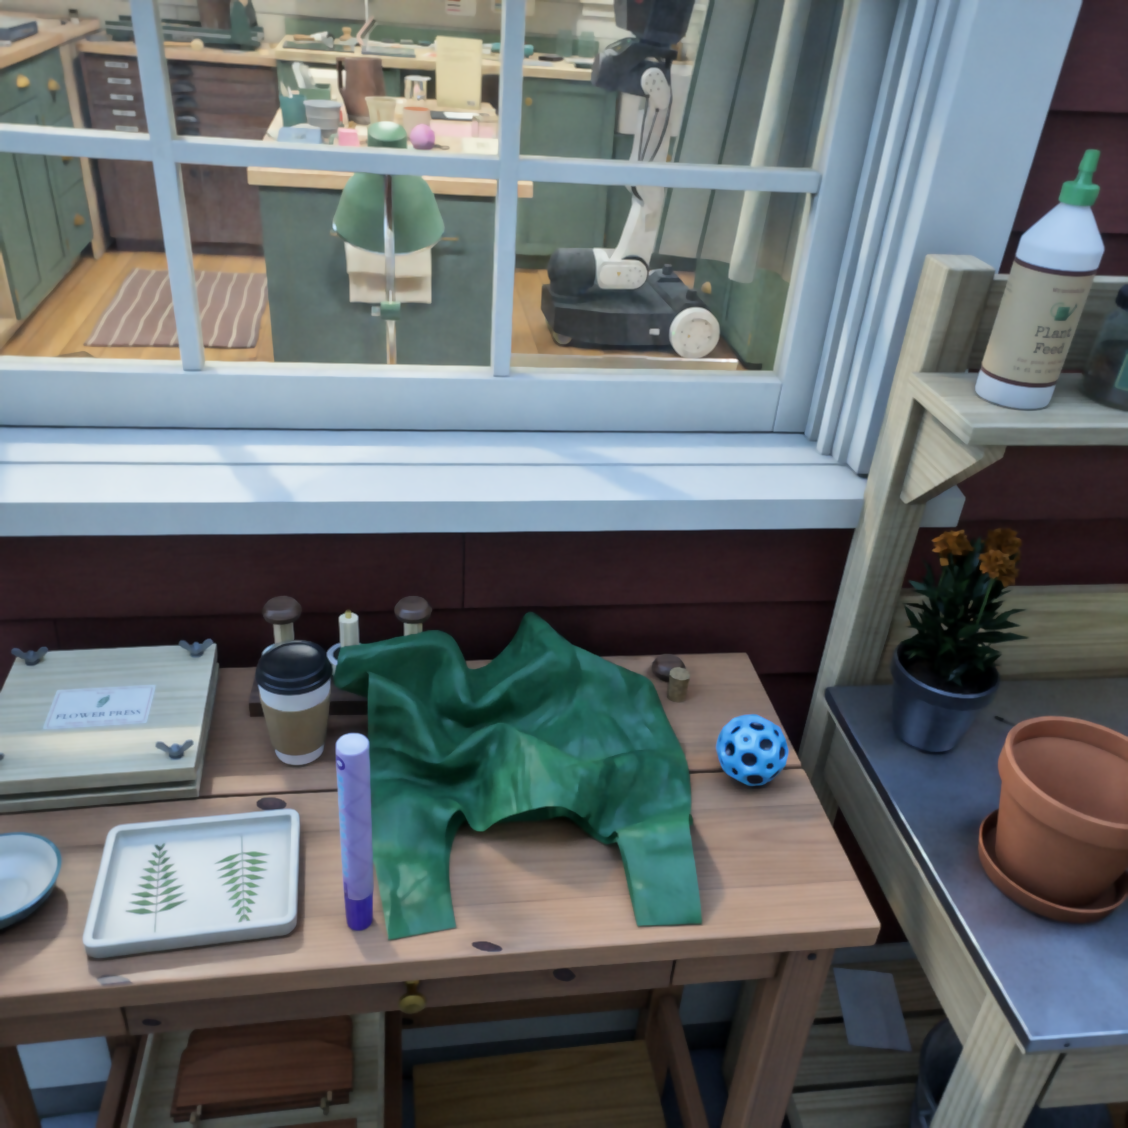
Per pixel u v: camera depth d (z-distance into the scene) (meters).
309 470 0.989
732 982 1.502
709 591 1.133
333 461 0.999
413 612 0.986
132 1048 1.263
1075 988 0.808
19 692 0.955
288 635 0.993
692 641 1.171
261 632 1.084
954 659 0.975
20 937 0.780
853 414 1.052
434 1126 1.231
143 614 1.045
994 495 1.121
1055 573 1.191
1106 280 0.915
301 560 1.044
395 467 1.006
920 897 0.968
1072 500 1.138
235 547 1.027
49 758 0.885
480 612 1.112
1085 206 0.795
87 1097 1.430
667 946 0.820
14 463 0.954
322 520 0.965
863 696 1.103
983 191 0.920
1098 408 0.877
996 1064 0.832
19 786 0.866
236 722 0.997
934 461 0.931
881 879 1.045
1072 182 0.797
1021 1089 0.843
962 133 0.890
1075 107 0.909
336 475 0.987
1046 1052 0.780
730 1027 1.567
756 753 0.936
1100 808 0.902
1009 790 0.845
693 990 1.499
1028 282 0.817
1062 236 0.796
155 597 1.039
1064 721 0.898
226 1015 0.829
